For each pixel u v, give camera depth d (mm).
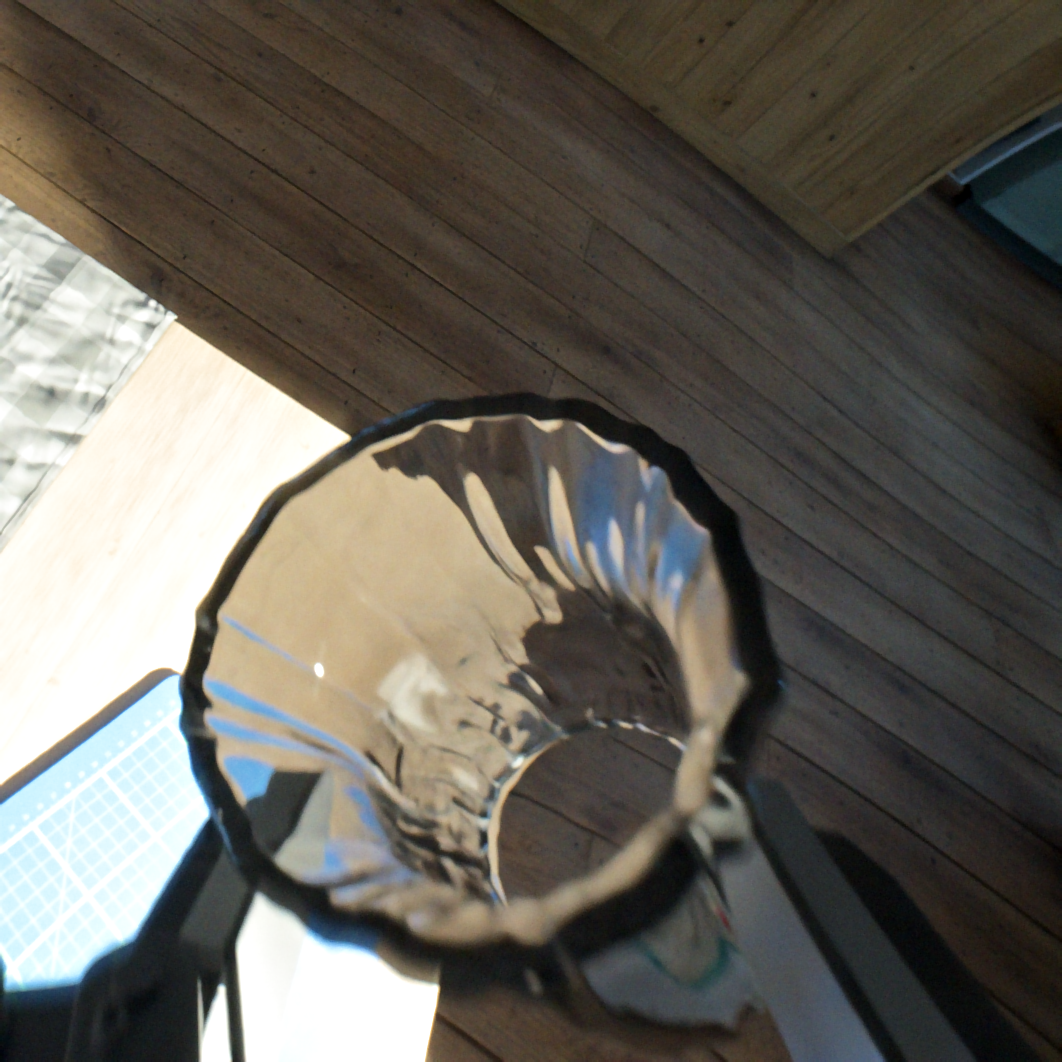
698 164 2390
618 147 2264
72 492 491
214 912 70
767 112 2232
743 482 1685
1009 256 3120
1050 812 1426
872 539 1724
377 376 1530
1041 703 1604
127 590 466
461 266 1767
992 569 1815
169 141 1694
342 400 1474
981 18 1731
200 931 67
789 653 1444
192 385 562
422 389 1545
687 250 2106
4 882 343
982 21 1733
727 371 1883
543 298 1798
